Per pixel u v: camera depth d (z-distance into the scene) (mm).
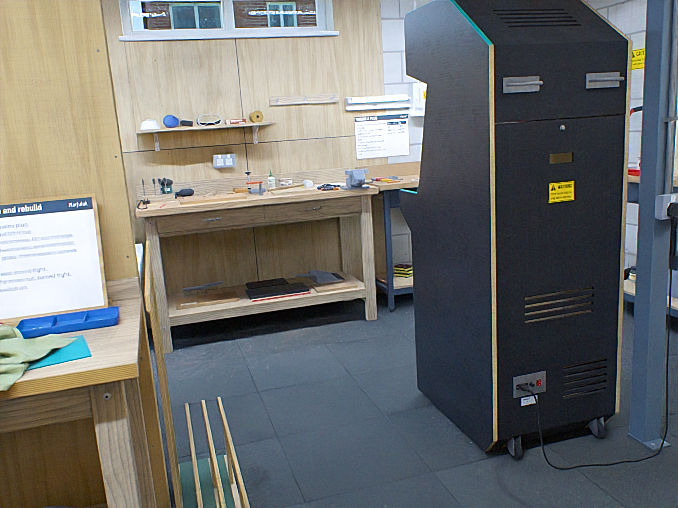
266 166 4274
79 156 1667
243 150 4208
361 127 4416
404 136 4525
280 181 4198
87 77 1637
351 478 2300
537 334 2259
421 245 2706
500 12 2180
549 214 2177
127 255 1752
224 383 3242
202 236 4234
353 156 4446
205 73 4042
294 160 4324
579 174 2183
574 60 2092
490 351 2227
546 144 2121
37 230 1614
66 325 1481
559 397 2344
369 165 4483
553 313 2263
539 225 2174
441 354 2643
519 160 2101
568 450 2391
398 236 4667
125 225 1735
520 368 2265
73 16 1601
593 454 2352
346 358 3474
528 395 2299
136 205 4069
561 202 2183
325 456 2464
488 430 2316
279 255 4420
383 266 4677
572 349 2319
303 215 3837
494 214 2112
